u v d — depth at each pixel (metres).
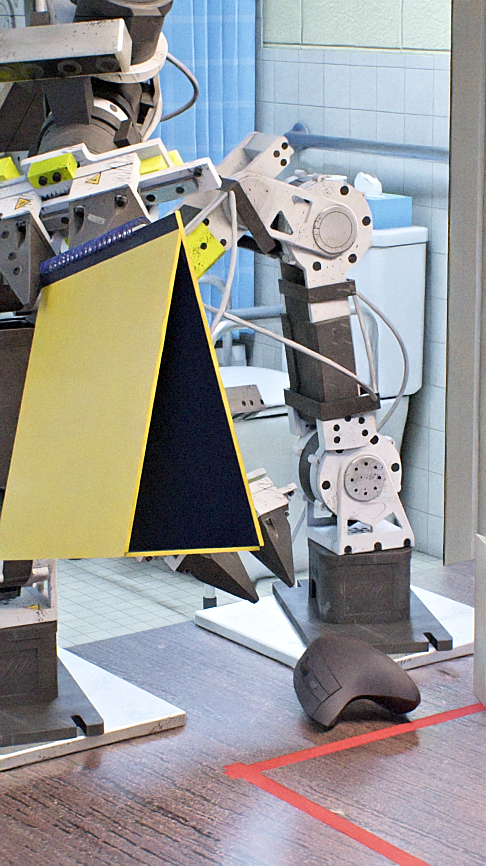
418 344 5.011
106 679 1.787
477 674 1.772
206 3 5.321
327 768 1.619
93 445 1.133
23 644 1.687
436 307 5.016
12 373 1.630
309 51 5.301
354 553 1.889
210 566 1.731
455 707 1.751
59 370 1.222
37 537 1.195
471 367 3.065
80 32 1.302
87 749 1.662
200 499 1.139
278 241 1.825
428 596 2.016
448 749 1.657
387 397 5.002
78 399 1.176
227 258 5.540
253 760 1.637
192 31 5.311
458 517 3.154
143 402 1.070
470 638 1.889
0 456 1.644
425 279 5.037
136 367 1.092
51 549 1.165
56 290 1.263
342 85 5.207
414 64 4.966
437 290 5.005
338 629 1.885
